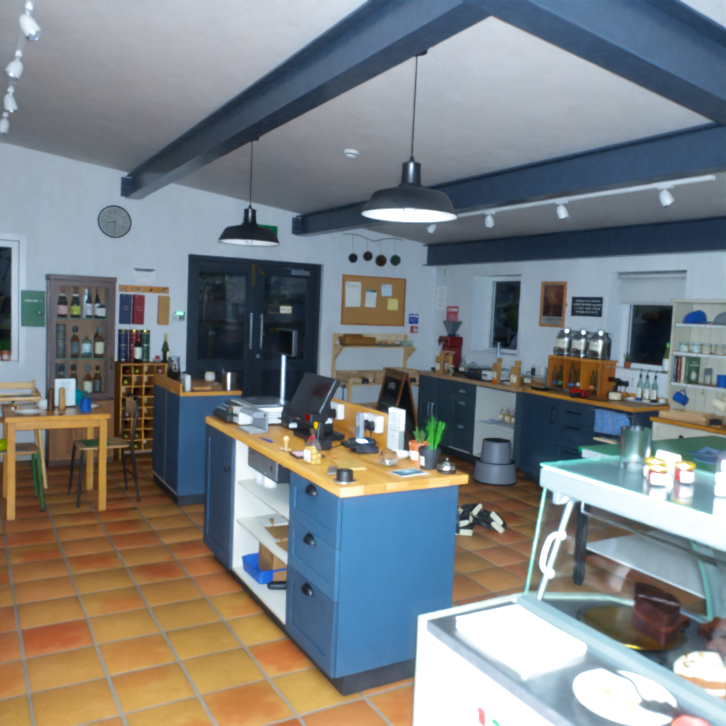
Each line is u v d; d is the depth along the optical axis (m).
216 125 4.595
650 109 3.496
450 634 1.538
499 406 7.481
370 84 3.687
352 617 2.837
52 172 6.578
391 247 8.522
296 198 7.019
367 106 4.032
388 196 3.027
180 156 5.371
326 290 8.132
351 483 2.815
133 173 6.703
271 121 3.754
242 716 2.704
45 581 3.890
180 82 4.071
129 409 5.665
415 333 8.814
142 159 6.233
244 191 7.035
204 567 4.196
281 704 2.797
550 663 1.428
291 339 4.276
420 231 7.915
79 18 3.365
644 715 1.250
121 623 3.430
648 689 1.317
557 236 6.852
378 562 2.877
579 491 1.638
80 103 4.776
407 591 2.965
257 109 3.946
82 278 6.440
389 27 2.712
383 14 2.751
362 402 8.514
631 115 3.609
